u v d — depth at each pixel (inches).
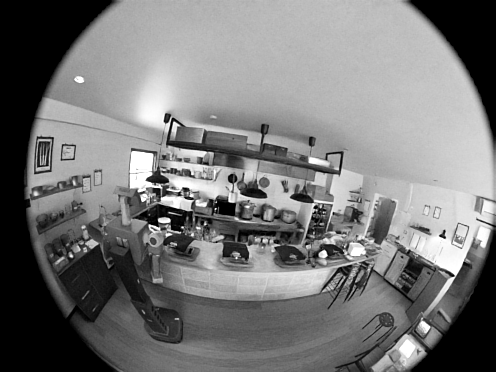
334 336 35.38
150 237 25.81
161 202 107.53
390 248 81.68
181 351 20.25
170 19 5.21
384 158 52.24
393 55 5.80
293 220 131.10
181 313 42.69
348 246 75.80
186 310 46.00
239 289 62.66
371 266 61.66
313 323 47.95
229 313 52.79
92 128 27.50
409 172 54.71
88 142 27.28
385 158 51.55
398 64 6.58
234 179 133.78
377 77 11.80
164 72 18.06
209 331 37.58
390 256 78.81
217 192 136.38
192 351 22.64
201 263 45.76
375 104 19.05
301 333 41.66
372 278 81.27
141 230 24.45
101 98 17.21
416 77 5.94
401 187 91.16
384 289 62.23
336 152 72.78
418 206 67.80
